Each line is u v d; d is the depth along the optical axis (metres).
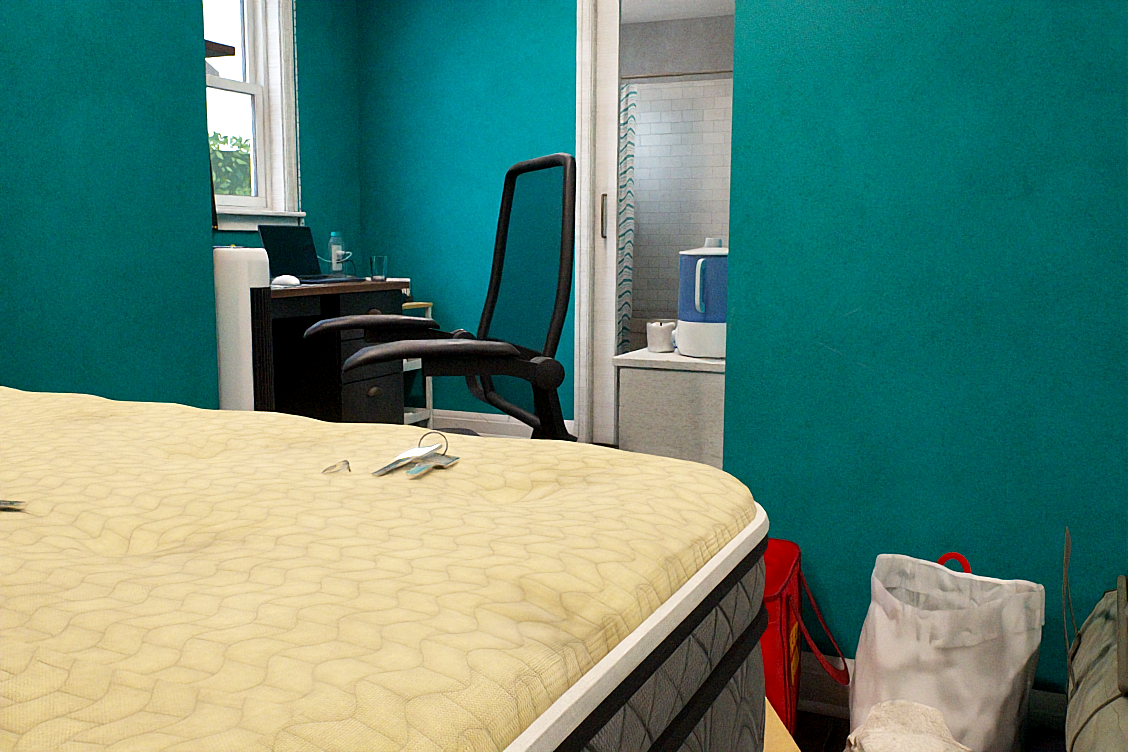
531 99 4.480
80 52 2.124
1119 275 1.718
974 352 1.825
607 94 4.381
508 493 0.720
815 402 1.951
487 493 0.717
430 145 4.712
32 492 0.663
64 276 2.121
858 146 1.864
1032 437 1.803
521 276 2.133
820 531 1.976
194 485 0.686
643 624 0.503
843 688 1.980
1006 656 1.617
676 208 7.356
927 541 1.897
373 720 0.361
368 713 0.364
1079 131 1.717
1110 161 1.704
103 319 2.217
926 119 1.812
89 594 0.476
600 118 4.407
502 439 0.850
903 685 1.665
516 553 0.535
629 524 0.602
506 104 4.532
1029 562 1.830
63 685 0.387
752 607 0.679
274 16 4.303
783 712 1.710
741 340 1.995
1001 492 1.835
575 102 4.399
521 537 0.565
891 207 1.853
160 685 0.382
